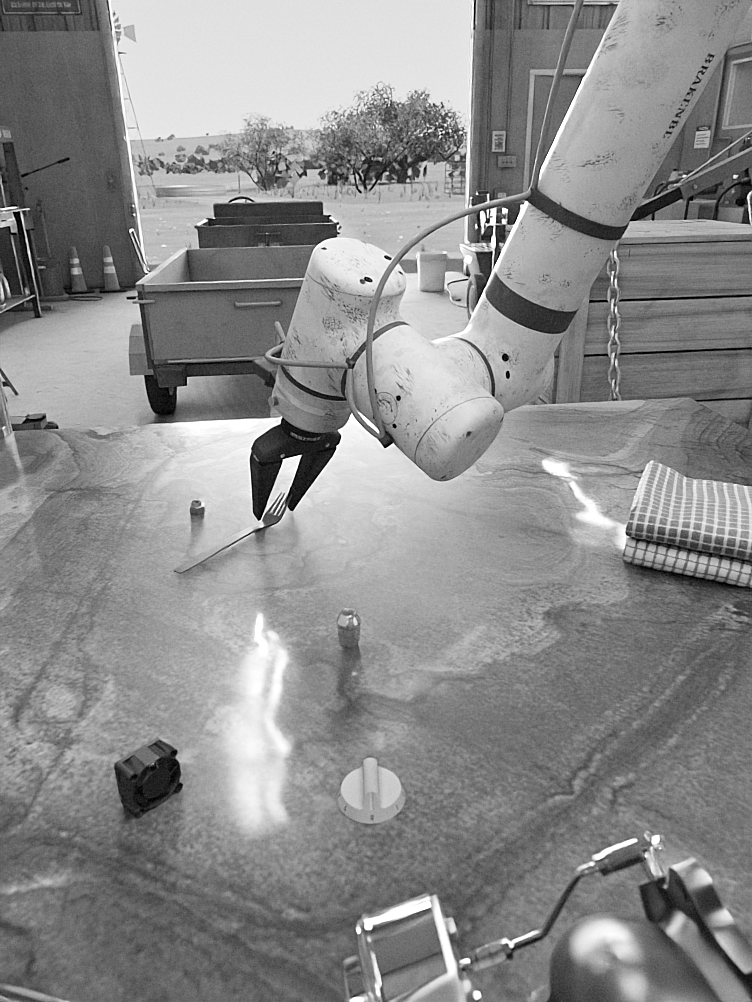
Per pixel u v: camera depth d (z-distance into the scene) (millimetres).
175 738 618
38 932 462
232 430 1351
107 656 725
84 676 697
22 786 573
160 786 549
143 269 7897
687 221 2244
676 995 252
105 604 813
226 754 600
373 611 790
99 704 660
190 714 645
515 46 7860
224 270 4542
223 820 539
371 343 719
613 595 811
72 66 7513
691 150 8232
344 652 724
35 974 438
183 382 3239
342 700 659
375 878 493
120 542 949
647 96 631
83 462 1215
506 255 765
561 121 8200
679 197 3515
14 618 790
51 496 1089
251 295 3168
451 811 543
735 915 464
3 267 6884
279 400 832
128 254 8260
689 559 825
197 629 765
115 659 720
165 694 671
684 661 701
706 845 512
